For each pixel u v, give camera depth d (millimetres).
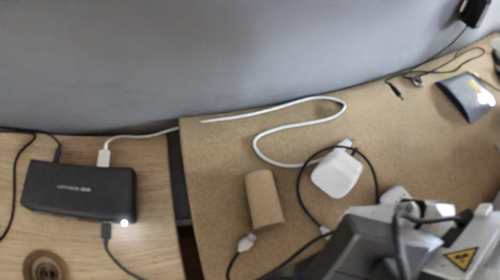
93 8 212
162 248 178
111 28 227
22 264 102
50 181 197
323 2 276
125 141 302
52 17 205
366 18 313
